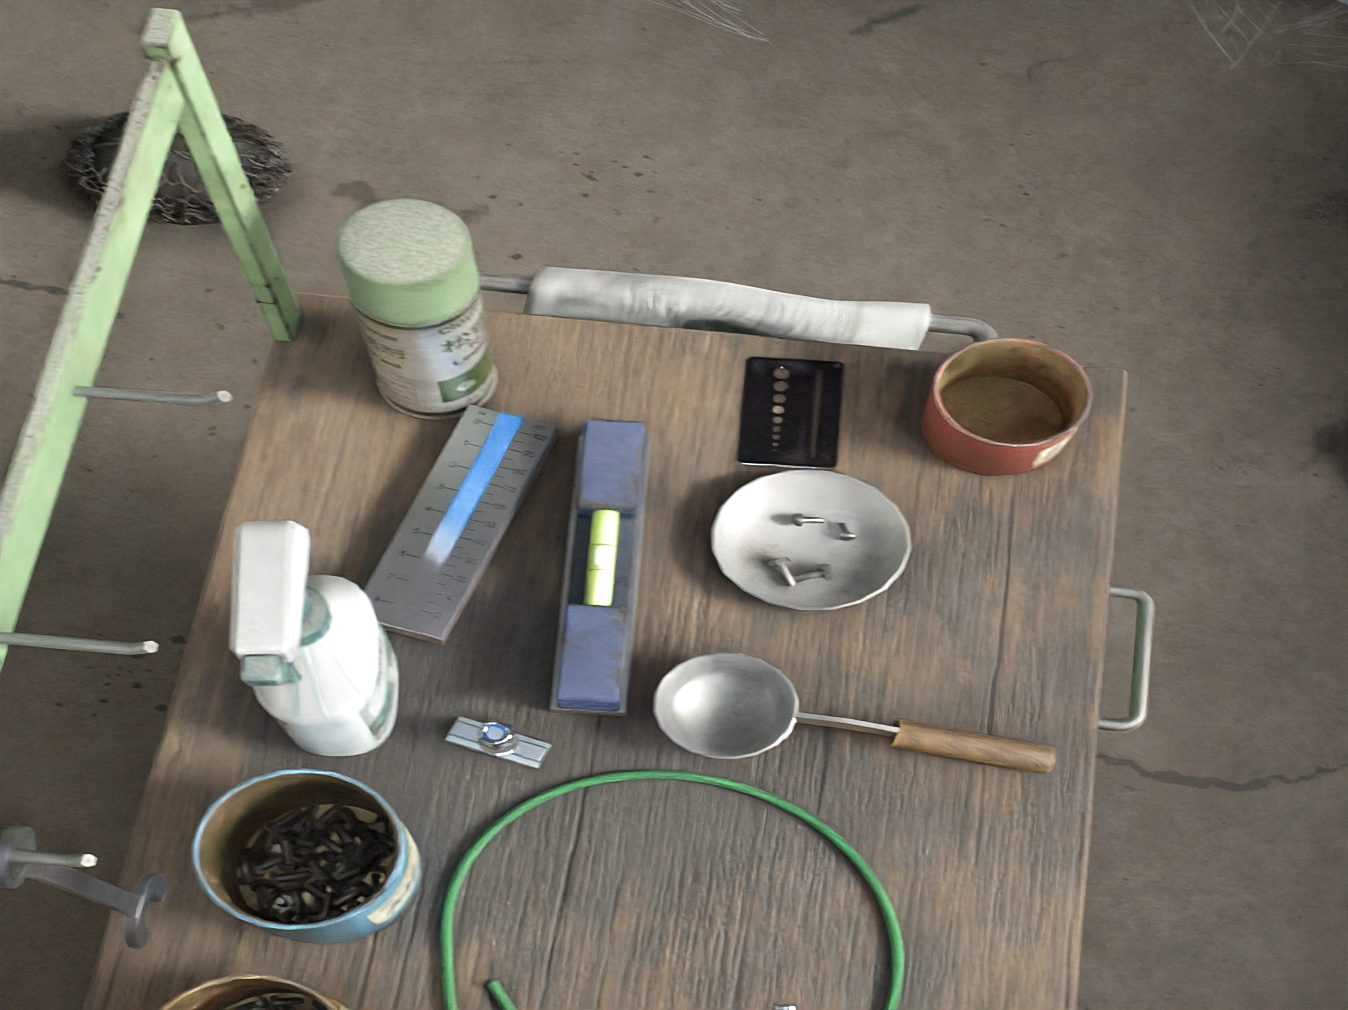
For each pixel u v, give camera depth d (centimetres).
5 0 227.3
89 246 84.1
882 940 106.2
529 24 226.5
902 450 118.2
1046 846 108.4
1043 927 106.6
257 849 106.3
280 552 87.7
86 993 181.2
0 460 203.3
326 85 222.8
